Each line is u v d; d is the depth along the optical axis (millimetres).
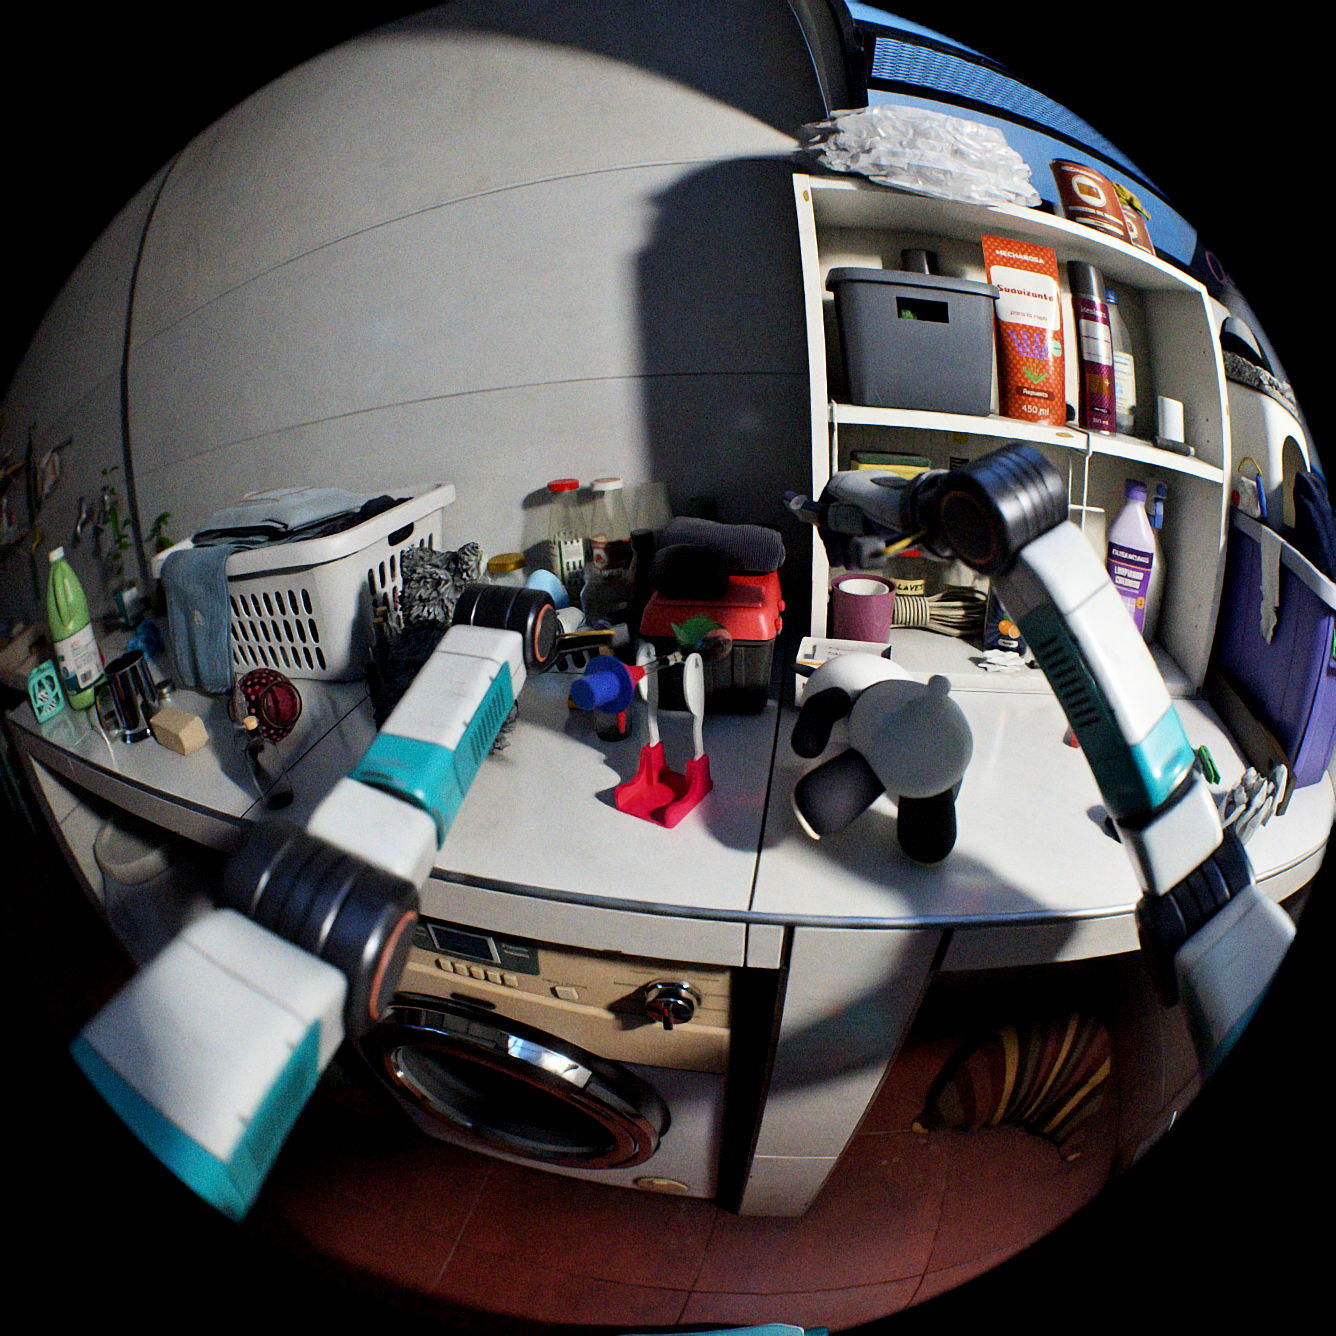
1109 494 827
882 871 513
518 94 737
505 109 757
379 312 967
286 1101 181
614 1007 618
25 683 1171
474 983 649
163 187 887
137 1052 125
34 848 1697
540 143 787
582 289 897
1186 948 232
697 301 873
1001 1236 605
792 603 1047
